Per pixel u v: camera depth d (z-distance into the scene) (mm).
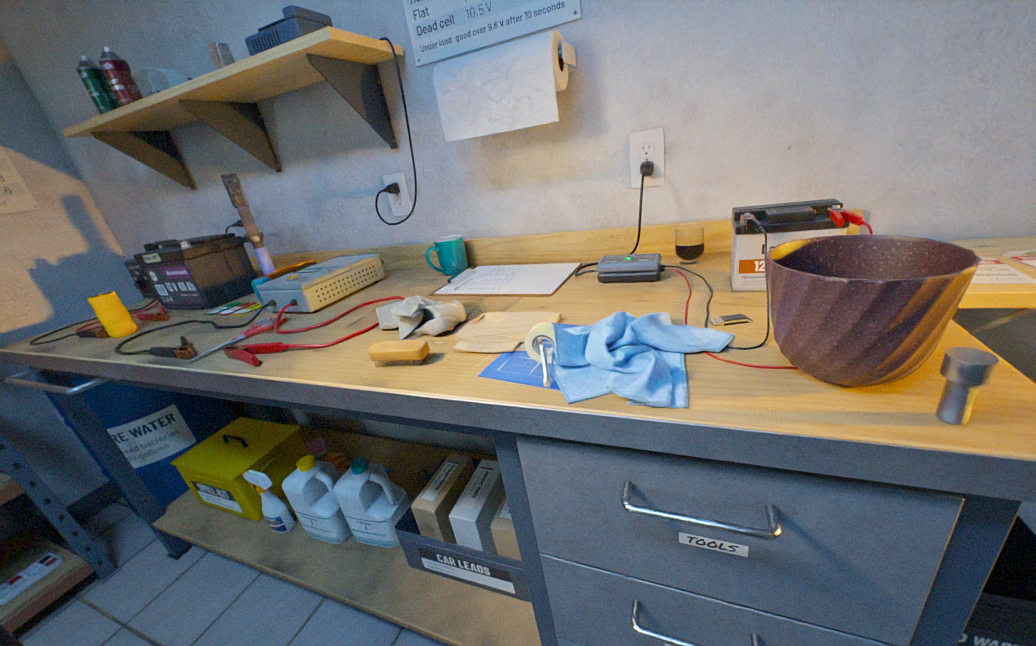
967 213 725
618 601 586
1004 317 638
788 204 642
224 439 1418
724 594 501
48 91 1536
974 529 372
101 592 1378
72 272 1682
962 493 363
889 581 408
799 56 718
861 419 366
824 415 378
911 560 389
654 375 447
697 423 399
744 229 582
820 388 415
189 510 1423
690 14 749
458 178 1063
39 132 1593
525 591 933
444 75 838
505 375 535
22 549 1461
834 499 392
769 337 525
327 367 655
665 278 794
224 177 1074
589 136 902
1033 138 657
